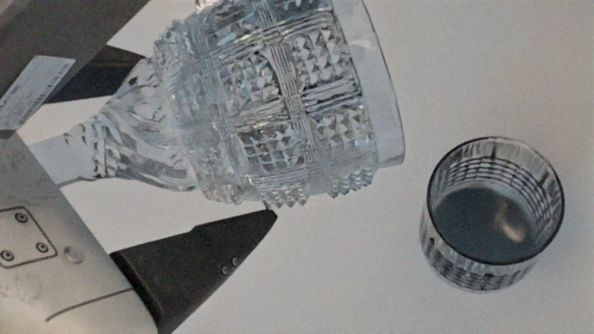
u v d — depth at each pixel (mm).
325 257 661
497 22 716
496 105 693
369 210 671
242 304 653
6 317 239
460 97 697
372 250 661
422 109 695
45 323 240
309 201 676
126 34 730
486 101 694
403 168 680
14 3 170
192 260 292
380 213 670
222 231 314
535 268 650
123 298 258
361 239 664
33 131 706
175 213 678
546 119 687
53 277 247
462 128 688
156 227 675
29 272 244
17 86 188
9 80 185
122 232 675
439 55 709
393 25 720
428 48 712
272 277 658
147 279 272
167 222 676
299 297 652
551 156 677
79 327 243
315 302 650
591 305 639
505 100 694
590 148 678
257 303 652
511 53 707
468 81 701
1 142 273
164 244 289
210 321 650
